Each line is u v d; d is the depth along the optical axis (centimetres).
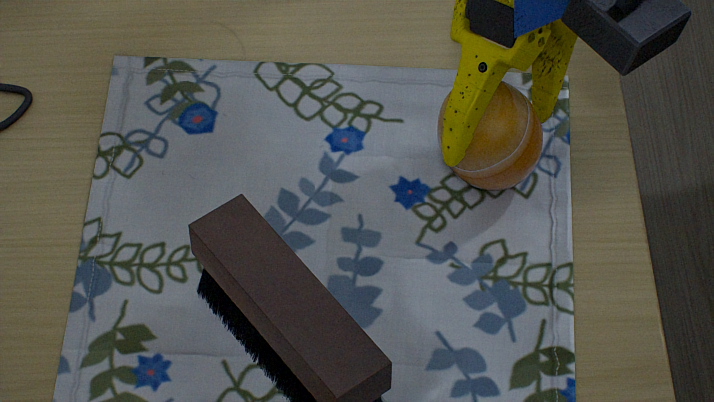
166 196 97.4
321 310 86.3
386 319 92.9
